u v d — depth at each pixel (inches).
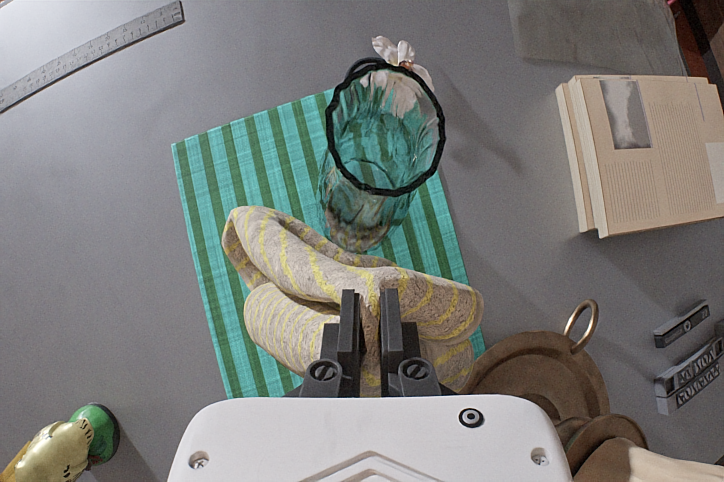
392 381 6.25
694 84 17.28
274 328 12.59
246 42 19.03
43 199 17.73
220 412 4.70
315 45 19.14
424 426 4.45
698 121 16.99
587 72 19.71
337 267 9.79
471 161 18.80
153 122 18.40
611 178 16.49
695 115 17.03
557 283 18.33
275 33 19.14
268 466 4.09
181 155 18.21
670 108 17.05
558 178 18.92
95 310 17.28
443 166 18.72
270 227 14.19
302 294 10.48
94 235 17.67
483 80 19.31
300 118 18.63
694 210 16.34
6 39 18.63
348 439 4.35
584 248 18.58
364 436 4.37
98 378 16.92
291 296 13.05
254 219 15.18
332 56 19.11
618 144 16.70
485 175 18.76
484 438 4.26
